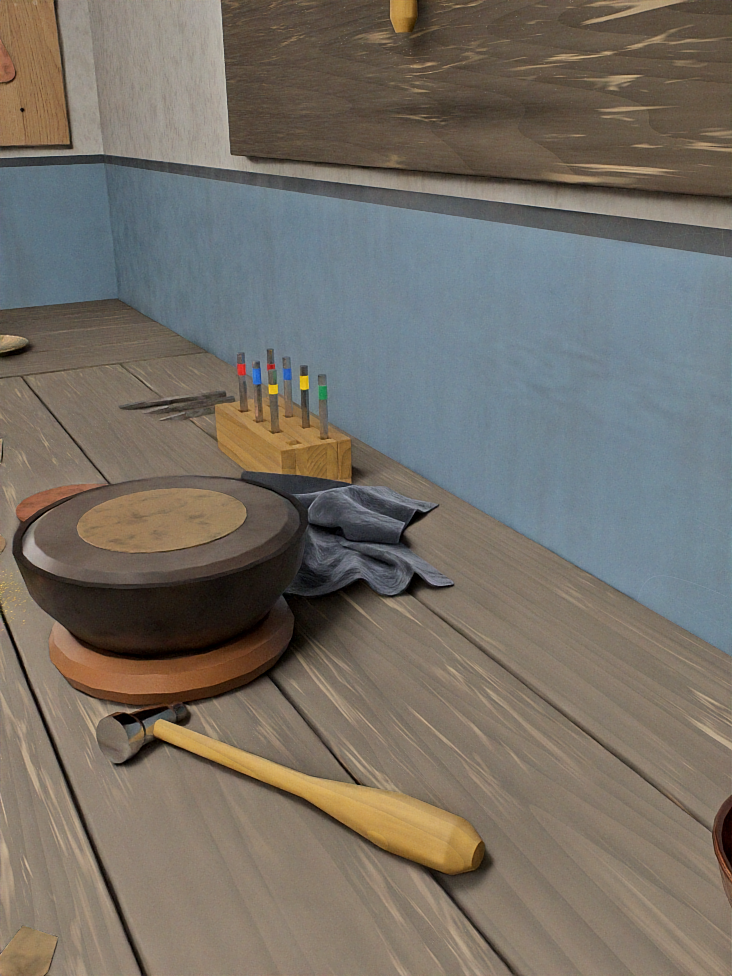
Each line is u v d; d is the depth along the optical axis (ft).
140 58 5.806
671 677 2.337
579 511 2.891
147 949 1.607
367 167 3.644
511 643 2.498
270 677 2.393
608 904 1.681
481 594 2.752
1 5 6.314
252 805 1.935
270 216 4.518
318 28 3.633
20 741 2.149
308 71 3.765
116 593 2.082
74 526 2.357
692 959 1.570
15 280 6.915
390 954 1.589
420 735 2.143
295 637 2.550
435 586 2.772
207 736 2.151
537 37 2.576
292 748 2.105
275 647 2.366
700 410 2.402
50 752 2.110
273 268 4.595
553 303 2.827
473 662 2.420
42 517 2.414
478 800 1.939
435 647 2.490
